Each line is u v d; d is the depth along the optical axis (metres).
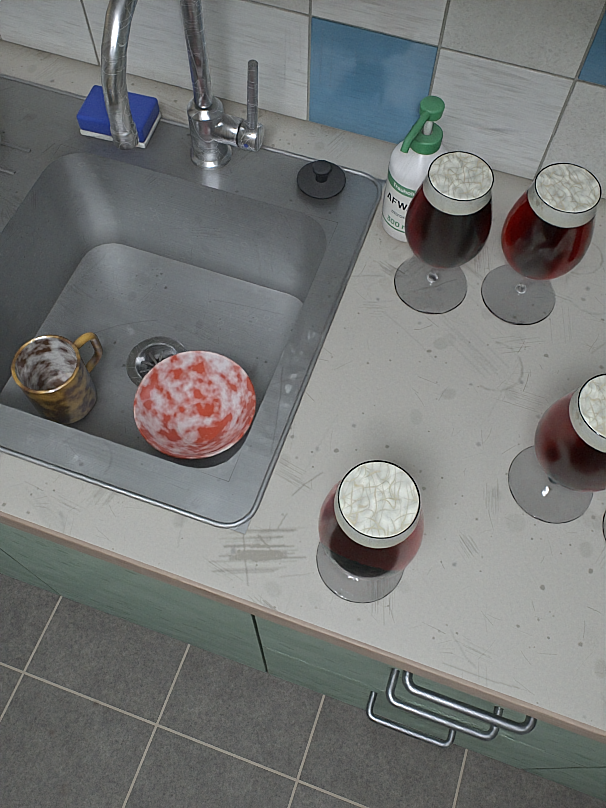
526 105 0.850
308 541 0.728
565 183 0.707
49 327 1.022
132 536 0.728
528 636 0.690
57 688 1.516
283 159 0.952
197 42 0.797
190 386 0.960
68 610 1.586
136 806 1.423
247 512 0.739
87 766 1.453
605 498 0.752
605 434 0.590
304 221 0.922
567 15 0.746
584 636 0.690
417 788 1.442
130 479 0.754
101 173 0.979
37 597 1.598
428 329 0.840
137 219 1.033
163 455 0.942
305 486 0.754
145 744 1.471
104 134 0.955
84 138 0.964
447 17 0.791
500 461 0.769
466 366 0.819
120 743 1.471
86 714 1.495
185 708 1.501
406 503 0.562
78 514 0.738
